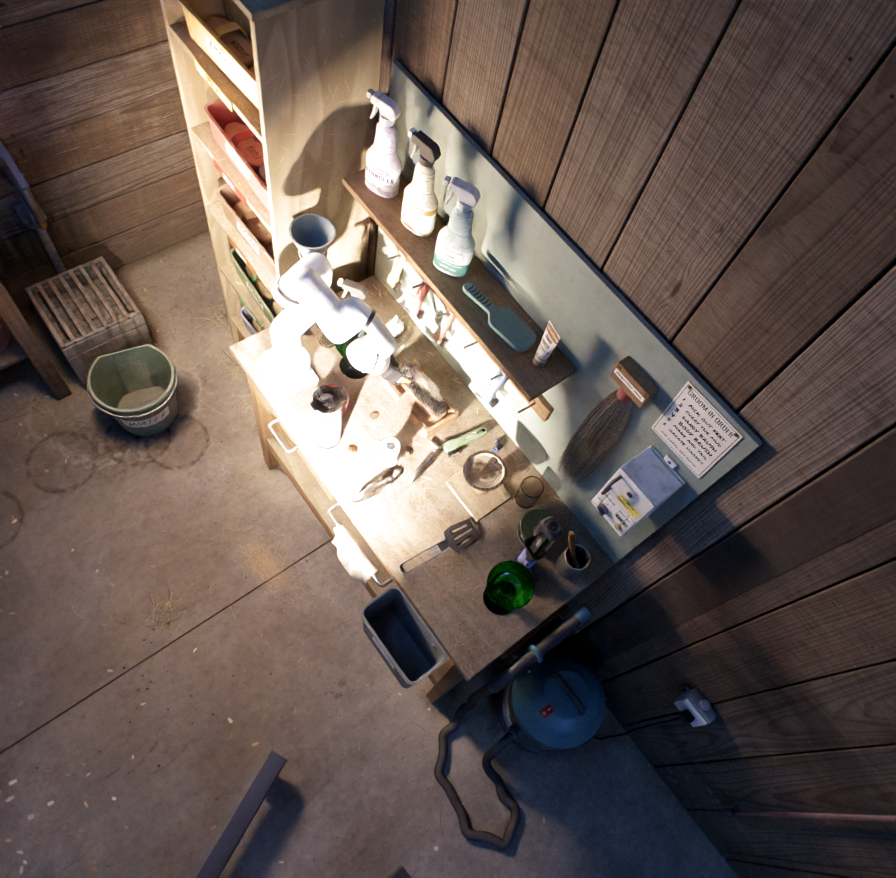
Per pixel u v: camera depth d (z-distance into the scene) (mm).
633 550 1999
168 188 3129
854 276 1075
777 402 1317
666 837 2591
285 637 2708
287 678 2645
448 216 1870
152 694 2558
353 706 2635
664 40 1132
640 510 1635
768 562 1560
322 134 1857
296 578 2812
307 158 1891
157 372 2987
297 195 1979
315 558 2857
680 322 1413
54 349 3098
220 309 3305
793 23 965
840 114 978
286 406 2162
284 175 1887
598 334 1612
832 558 1401
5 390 2983
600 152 1358
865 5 887
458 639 1929
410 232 1859
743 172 1137
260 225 2420
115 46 2503
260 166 2044
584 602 2434
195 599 2722
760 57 1024
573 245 1545
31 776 2396
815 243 1099
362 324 1751
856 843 1834
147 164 2965
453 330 2169
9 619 2599
